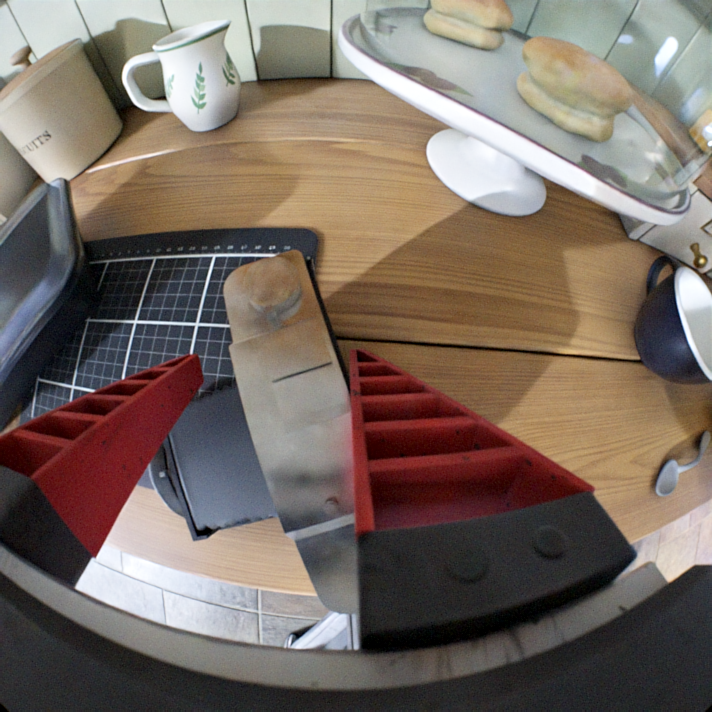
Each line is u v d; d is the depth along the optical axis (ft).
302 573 0.434
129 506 0.438
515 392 0.545
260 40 0.657
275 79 0.836
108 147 0.702
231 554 0.434
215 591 2.682
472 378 0.549
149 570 2.652
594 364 0.574
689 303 0.502
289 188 0.655
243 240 0.599
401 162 0.702
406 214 0.648
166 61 0.456
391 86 0.319
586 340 0.589
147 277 0.565
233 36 0.622
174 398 0.267
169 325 0.537
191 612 2.544
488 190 0.654
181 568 0.415
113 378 0.499
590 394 0.553
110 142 0.697
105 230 0.608
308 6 0.544
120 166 0.683
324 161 0.688
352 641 1.703
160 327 0.535
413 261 0.612
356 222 0.633
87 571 2.473
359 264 0.602
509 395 0.543
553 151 0.271
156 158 0.689
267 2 0.513
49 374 0.485
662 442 0.527
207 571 0.419
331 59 0.769
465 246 0.633
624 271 0.667
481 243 0.640
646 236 0.671
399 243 0.623
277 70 0.791
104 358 0.508
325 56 0.745
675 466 0.490
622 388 0.562
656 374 0.536
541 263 0.639
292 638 2.450
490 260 0.628
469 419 0.176
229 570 0.424
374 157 0.702
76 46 0.331
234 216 0.625
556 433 0.526
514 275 0.621
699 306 0.474
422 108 0.321
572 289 0.626
